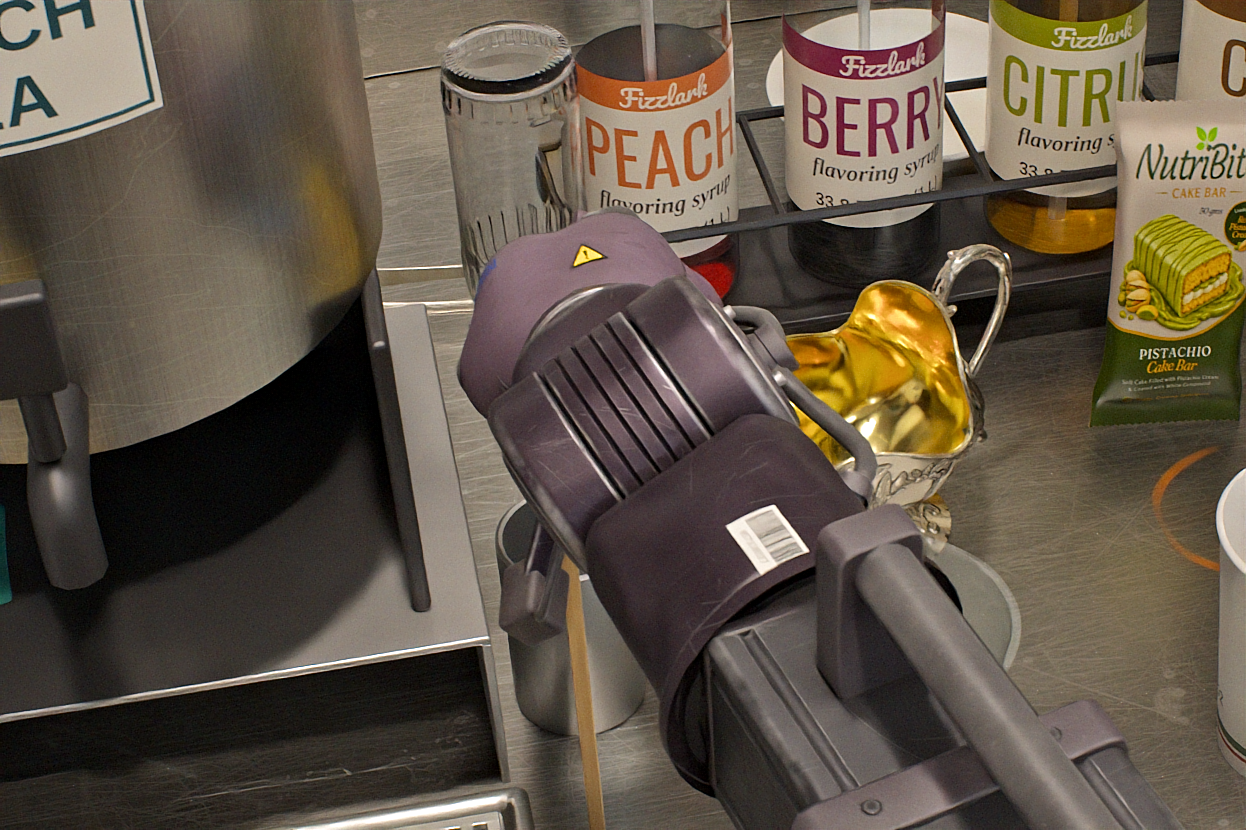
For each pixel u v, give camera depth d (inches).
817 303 45.89
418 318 43.04
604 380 24.85
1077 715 20.41
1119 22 42.97
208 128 30.18
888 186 44.36
